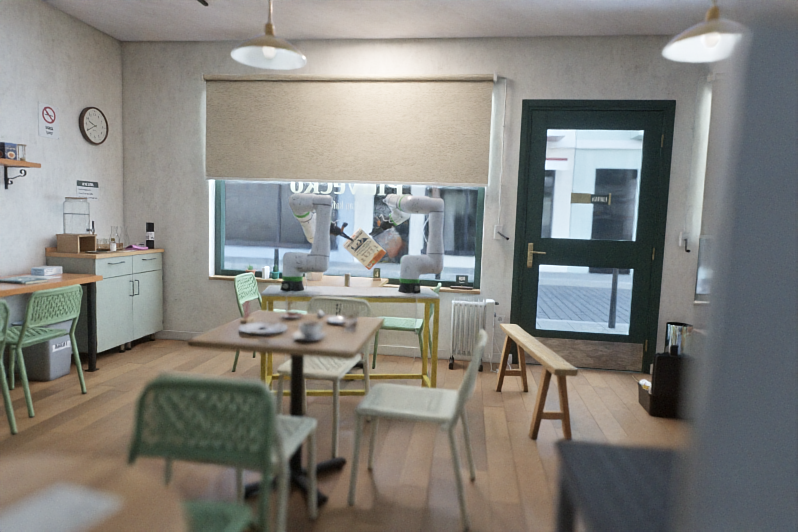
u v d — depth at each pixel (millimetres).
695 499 579
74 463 1054
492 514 2233
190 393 1610
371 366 4378
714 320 558
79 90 4387
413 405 2287
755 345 546
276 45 2497
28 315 3041
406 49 4512
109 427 2980
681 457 1261
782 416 553
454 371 4319
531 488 2464
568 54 4330
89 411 3202
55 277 3751
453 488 2438
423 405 2285
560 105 4364
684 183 4287
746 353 546
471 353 4391
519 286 4543
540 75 4375
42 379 3709
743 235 535
